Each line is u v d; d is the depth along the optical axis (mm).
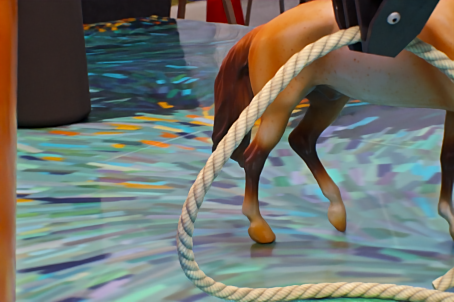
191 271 539
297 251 654
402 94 615
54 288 623
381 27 511
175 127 1025
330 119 666
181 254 531
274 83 510
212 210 751
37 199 812
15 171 466
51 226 742
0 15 430
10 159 454
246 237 687
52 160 931
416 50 534
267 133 653
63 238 714
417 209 718
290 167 849
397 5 505
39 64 1050
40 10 1042
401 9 508
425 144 888
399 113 1011
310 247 659
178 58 1448
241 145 702
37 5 1041
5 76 440
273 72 640
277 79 510
